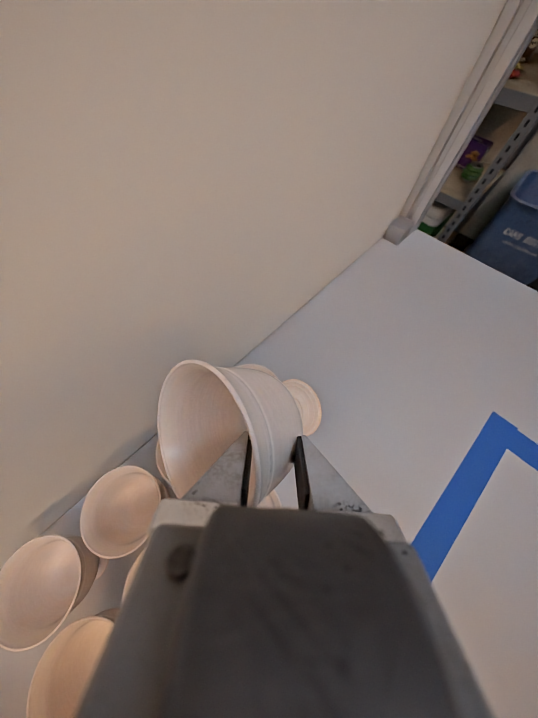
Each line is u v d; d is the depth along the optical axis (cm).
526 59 92.5
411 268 50.9
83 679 23.9
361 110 23.6
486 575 29.6
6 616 23.5
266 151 19.0
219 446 16.5
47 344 16.6
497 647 27.0
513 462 34.8
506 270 125.3
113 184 13.5
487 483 33.8
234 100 15.1
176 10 11.0
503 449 35.6
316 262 38.8
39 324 15.4
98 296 17.0
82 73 10.2
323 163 24.7
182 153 14.9
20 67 9.1
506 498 33.0
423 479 34.2
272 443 10.6
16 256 12.5
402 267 51.0
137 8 10.2
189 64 12.5
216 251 22.1
